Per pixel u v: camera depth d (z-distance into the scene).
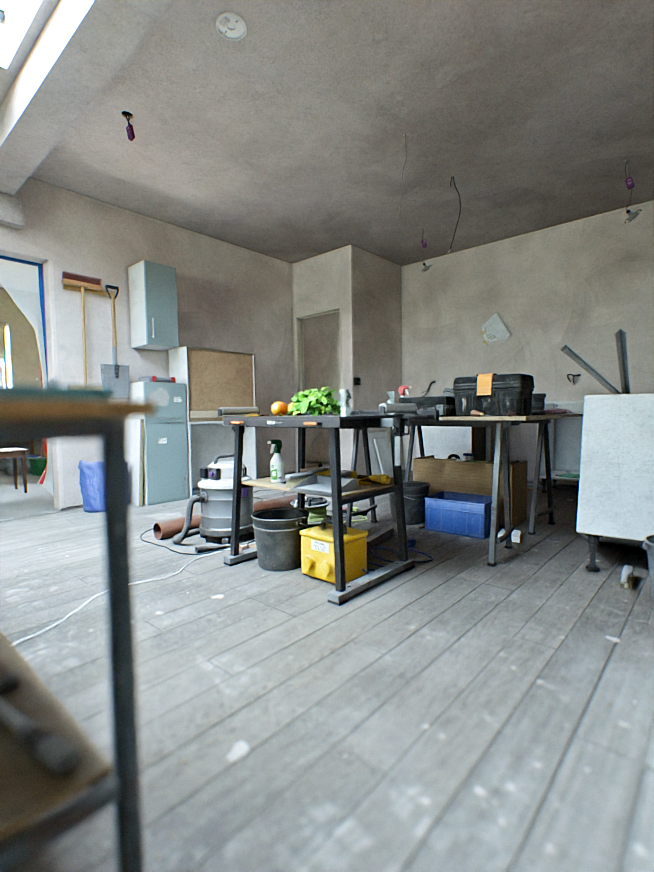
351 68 2.413
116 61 2.066
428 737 1.095
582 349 4.415
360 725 1.145
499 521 3.041
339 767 1.006
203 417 4.284
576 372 4.461
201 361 4.267
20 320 6.603
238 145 3.095
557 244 4.516
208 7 2.039
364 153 3.210
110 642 0.667
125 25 1.875
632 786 0.946
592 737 1.088
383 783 0.962
